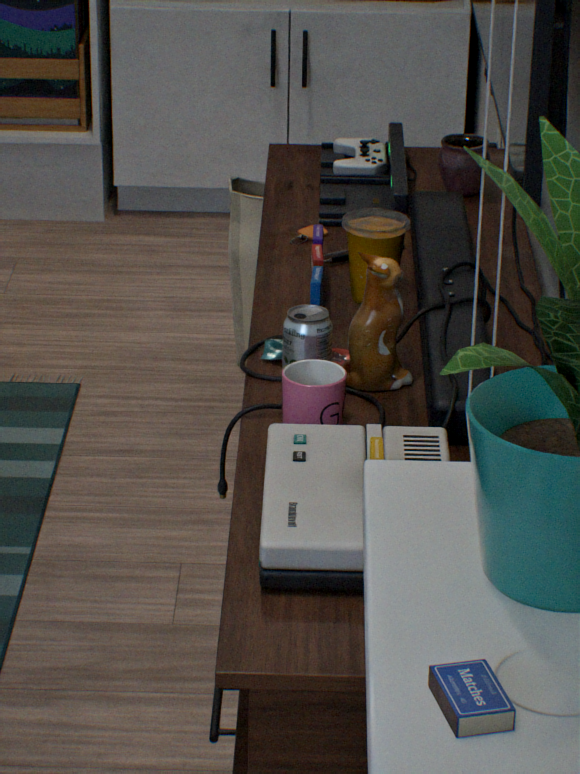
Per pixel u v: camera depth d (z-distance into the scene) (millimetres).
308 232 3169
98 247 4400
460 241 2997
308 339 2568
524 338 2824
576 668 1212
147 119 4456
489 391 1299
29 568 3129
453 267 2871
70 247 4397
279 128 4458
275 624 2125
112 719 2767
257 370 2711
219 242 4440
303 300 2938
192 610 3030
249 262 3718
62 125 4454
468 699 1154
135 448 3518
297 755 2101
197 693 2829
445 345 2646
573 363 1212
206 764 2676
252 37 4369
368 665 1218
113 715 2776
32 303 4106
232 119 4451
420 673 1205
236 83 4415
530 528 1240
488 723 1145
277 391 2652
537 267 3170
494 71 2522
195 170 4505
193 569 3141
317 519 2201
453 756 1129
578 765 1123
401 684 1194
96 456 3488
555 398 1322
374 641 1236
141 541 3219
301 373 2518
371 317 2611
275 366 2724
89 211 4537
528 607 1276
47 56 4391
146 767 2668
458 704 1149
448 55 4377
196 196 4600
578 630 1252
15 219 4549
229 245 3737
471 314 2743
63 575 3118
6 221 4538
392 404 2621
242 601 2167
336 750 2097
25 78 4401
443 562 1326
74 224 4527
